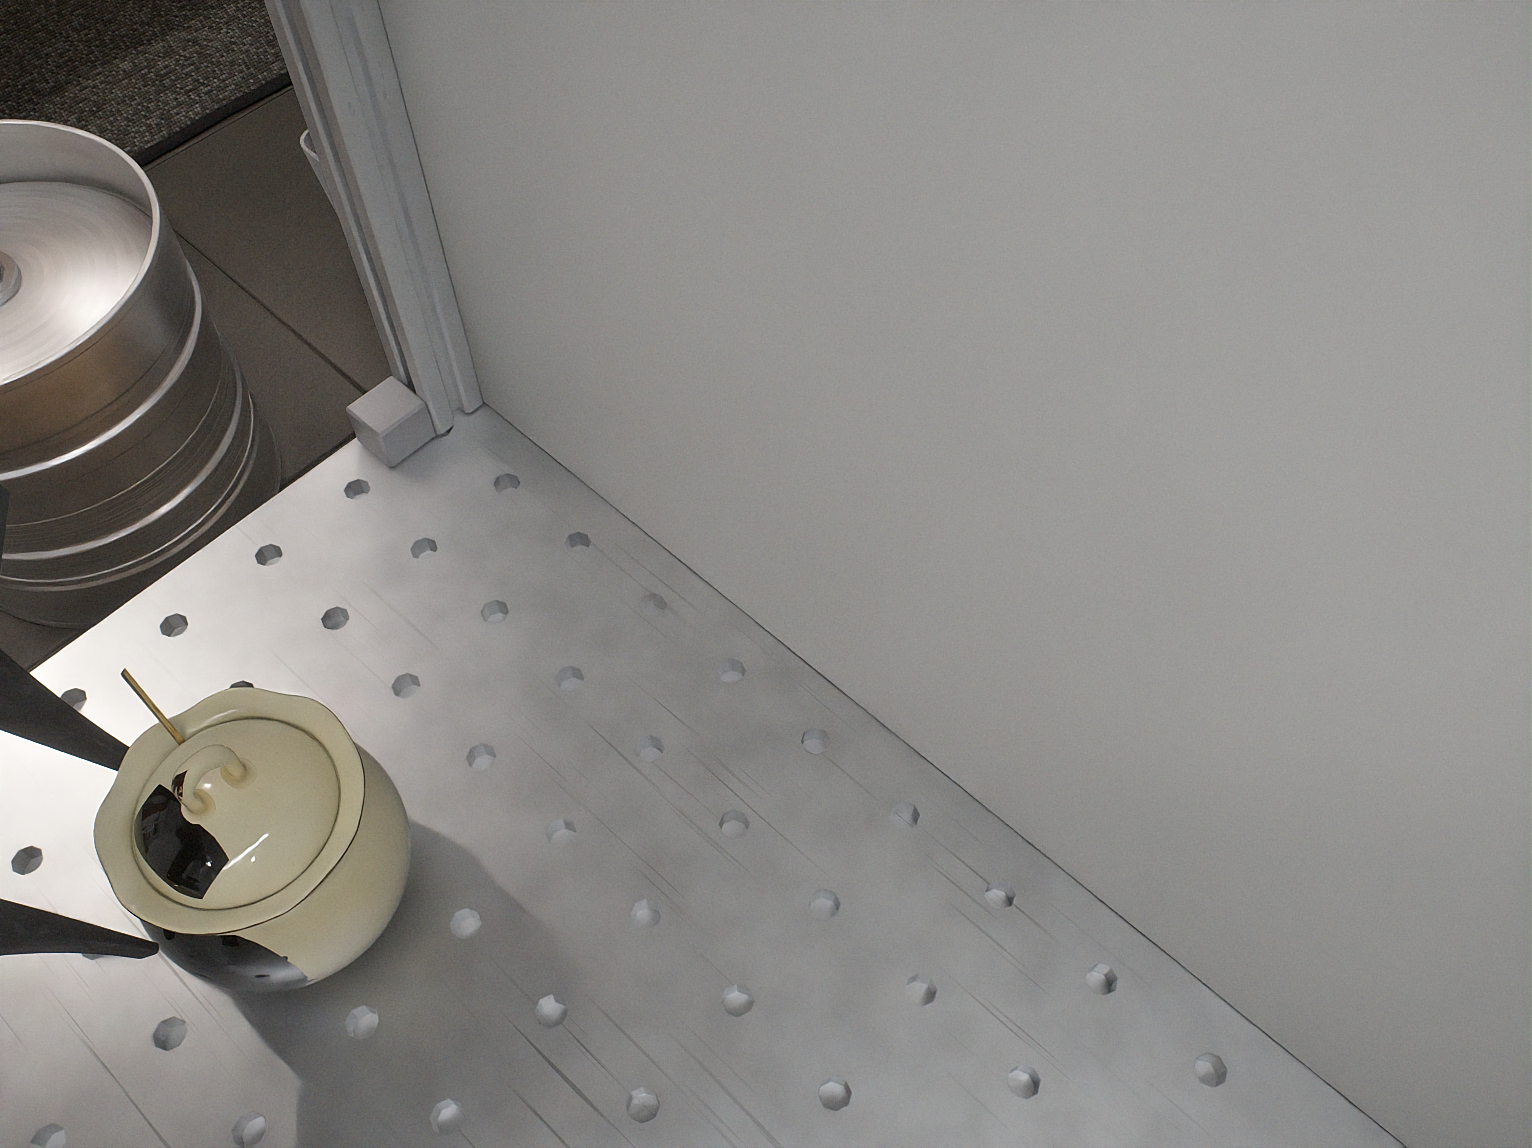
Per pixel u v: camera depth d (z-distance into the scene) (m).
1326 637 0.340
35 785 0.555
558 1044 0.503
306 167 1.896
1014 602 0.436
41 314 1.270
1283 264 0.275
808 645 0.580
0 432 1.201
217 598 0.606
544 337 0.565
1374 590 0.317
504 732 0.573
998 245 0.332
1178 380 0.318
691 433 0.525
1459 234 0.244
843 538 0.492
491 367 0.632
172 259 1.299
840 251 0.379
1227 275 0.287
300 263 1.794
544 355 0.578
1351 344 0.276
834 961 0.523
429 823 0.550
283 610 0.603
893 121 0.330
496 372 0.632
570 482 0.645
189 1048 0.500
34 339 1.256
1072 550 0.394
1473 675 0.313
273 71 2.001
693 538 0.593
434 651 0.593
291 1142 0.483
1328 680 0.351
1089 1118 0.493
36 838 0.542
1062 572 0.405
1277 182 0.264
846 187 0.359
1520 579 0.285
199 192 1.863
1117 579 0.388
